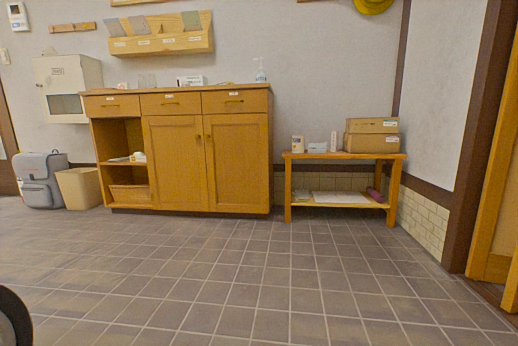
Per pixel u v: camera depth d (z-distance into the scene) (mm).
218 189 1437
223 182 1422
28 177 1695
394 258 1036
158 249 1152
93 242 1235
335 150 1430
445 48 982
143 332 688
